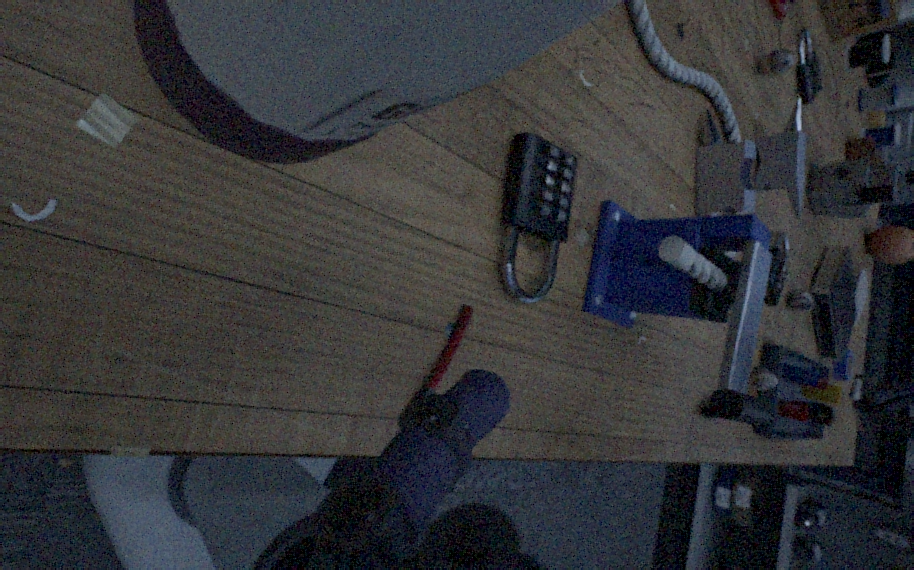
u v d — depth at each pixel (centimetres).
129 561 66.8
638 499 217.3
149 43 13.3
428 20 7.6
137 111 14.6
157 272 15.1
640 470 217.5
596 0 7.4
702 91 41.6
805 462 70.1
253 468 60.5
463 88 10.3
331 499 7.0
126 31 14.4
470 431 8.5
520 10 7.3
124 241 14.5
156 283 15.1
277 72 10.5
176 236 15.4
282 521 49.2
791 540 208.1
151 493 67.9
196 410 16.0
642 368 36.4
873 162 59.6
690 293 27.0
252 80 11.3
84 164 13.8
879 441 226.8
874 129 86.7
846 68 77.7
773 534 241.5
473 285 24.3
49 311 13.4
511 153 25.8
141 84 14.7
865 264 95.8
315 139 14.2
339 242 19.3
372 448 20.7
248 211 16.9
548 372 28.7
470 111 23.7
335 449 19.5
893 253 90.3
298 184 18.1
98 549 85.2
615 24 32.1
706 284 26.0
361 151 19.8
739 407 22.8
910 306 185.9
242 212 16.8
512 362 26.5
